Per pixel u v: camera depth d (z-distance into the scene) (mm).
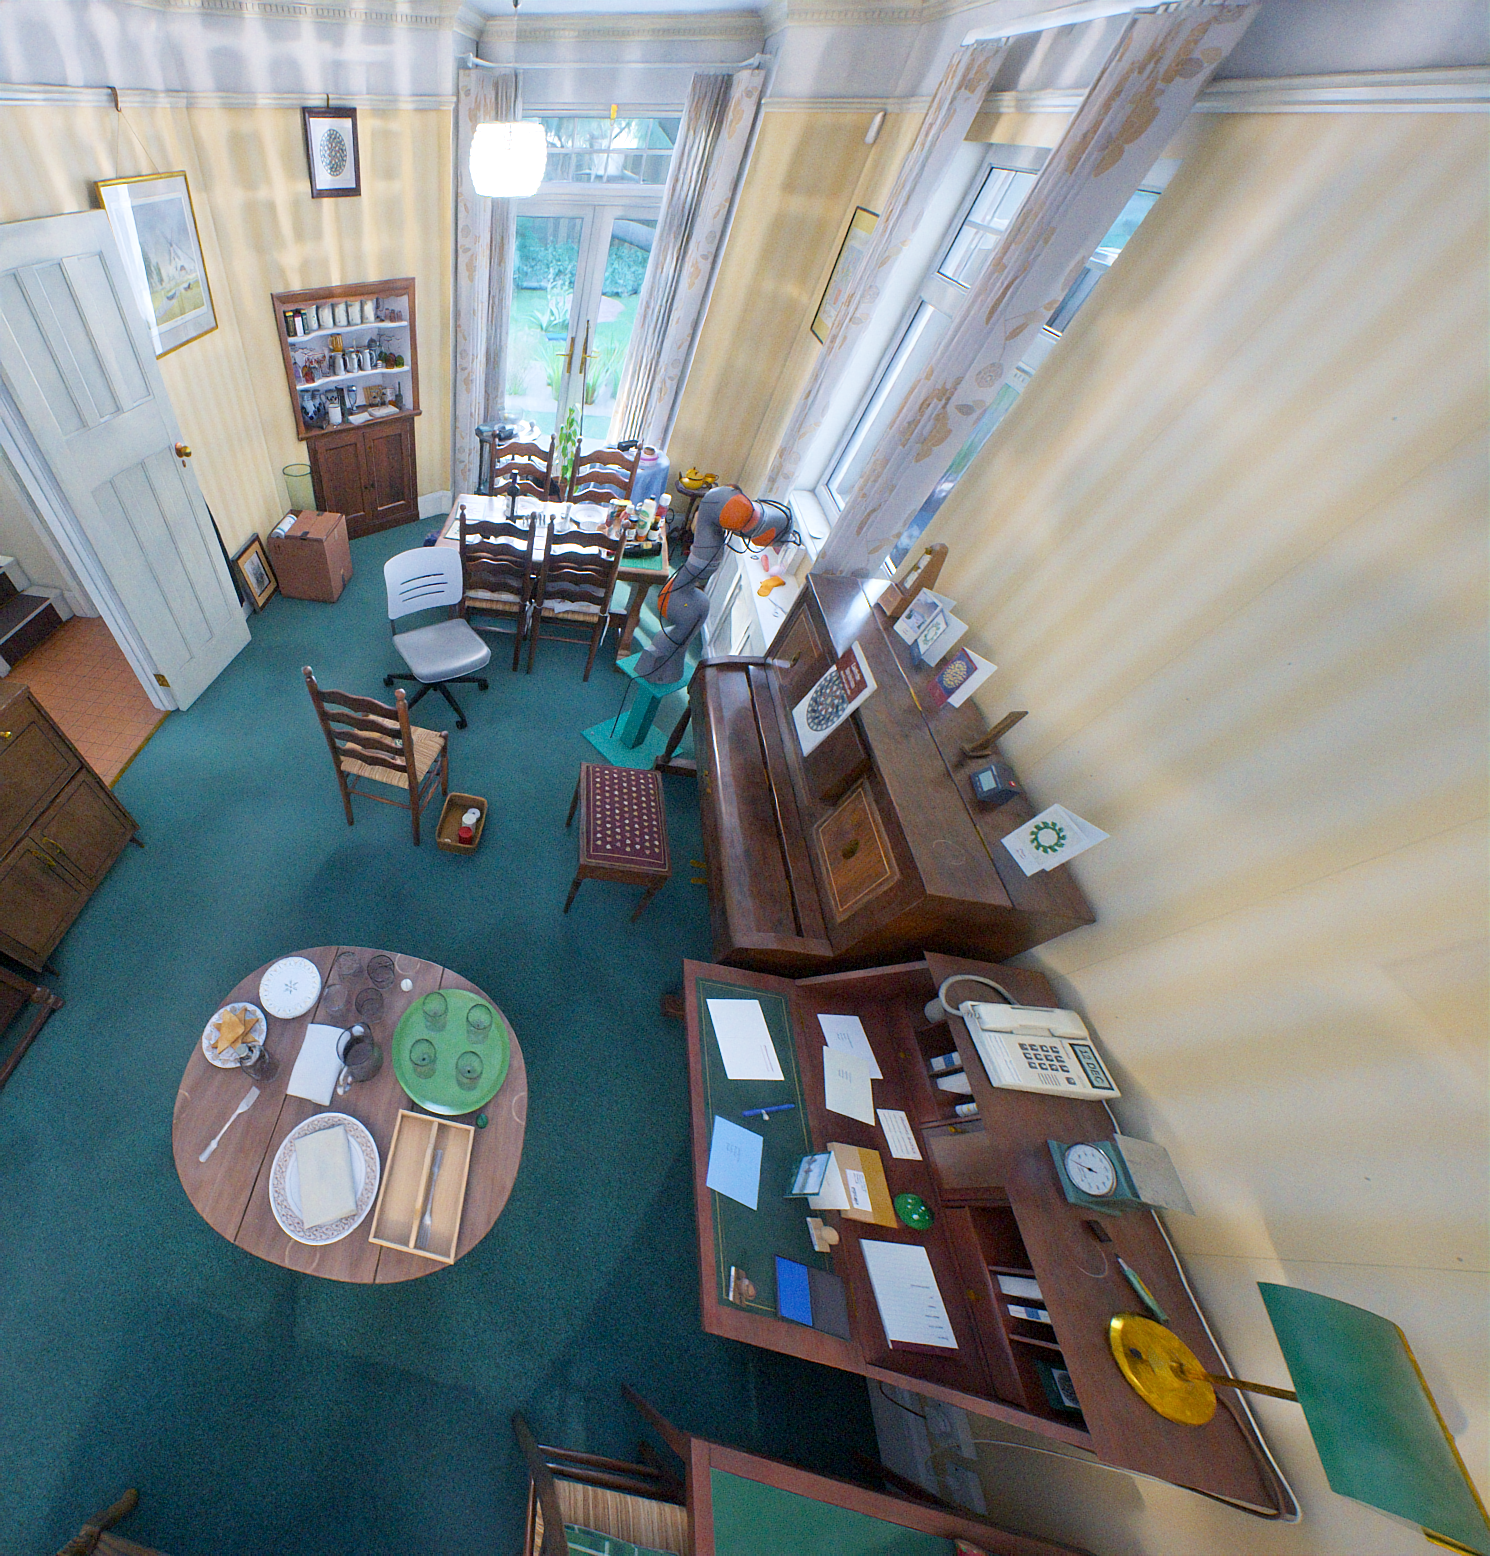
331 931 2456
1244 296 1132
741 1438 1522
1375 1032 809
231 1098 1397
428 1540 1411
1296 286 1050
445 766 2734
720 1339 1645
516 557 2970
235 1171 1301
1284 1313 717
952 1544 985
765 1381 1591
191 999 2266
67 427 2250
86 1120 1993
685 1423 1539
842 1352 1087
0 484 3269
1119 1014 1137
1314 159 1055
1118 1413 847
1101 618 1312
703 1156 1290
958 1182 1190
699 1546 982
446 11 2893
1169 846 1100
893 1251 1177
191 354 3002
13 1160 1916
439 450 4611
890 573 2443
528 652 3729
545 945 2419
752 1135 1316
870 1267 1161
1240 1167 924
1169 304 1279
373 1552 1399
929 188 2130
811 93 2886
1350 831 866
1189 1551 907
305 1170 1271
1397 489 878
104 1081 2073
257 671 3589
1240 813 1001
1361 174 985
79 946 2406
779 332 3627
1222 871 1012
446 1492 1460
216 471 3381
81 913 2505
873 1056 1428
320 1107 1385
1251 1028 939
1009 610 1578
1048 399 1568
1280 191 1101
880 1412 1527
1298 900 910
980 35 1969
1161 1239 978
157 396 2604
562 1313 1679
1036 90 1790
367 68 2924
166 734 3224
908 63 2732
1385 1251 768
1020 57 1927
